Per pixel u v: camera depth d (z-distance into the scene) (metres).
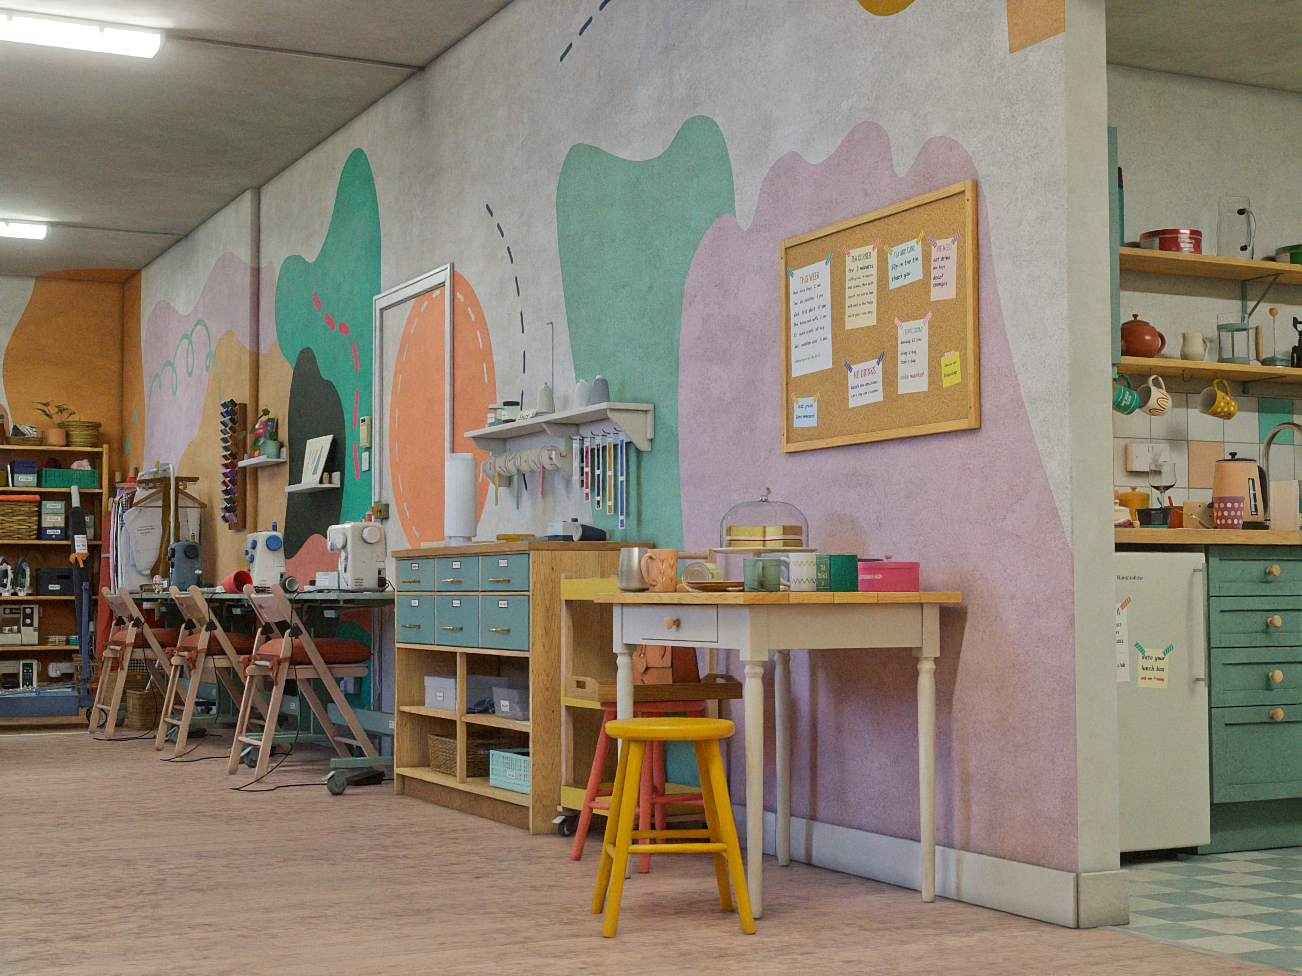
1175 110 6.042
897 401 4.787
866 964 3.743
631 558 4.801
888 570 4.471
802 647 4.346
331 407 9.200
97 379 13.572
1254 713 5.295
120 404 13.636
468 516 6.512
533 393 6.940
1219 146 6.119
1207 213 6.081
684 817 5.468
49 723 10.791
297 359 9.754
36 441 13.079
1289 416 6.185
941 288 4.624
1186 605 5.177
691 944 3.962
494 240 7.321
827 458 5.104
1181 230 5.761
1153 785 5.093
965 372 4.529
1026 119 4.358
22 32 7.298
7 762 8.297
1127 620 5.082
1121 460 5.859
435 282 7.870
